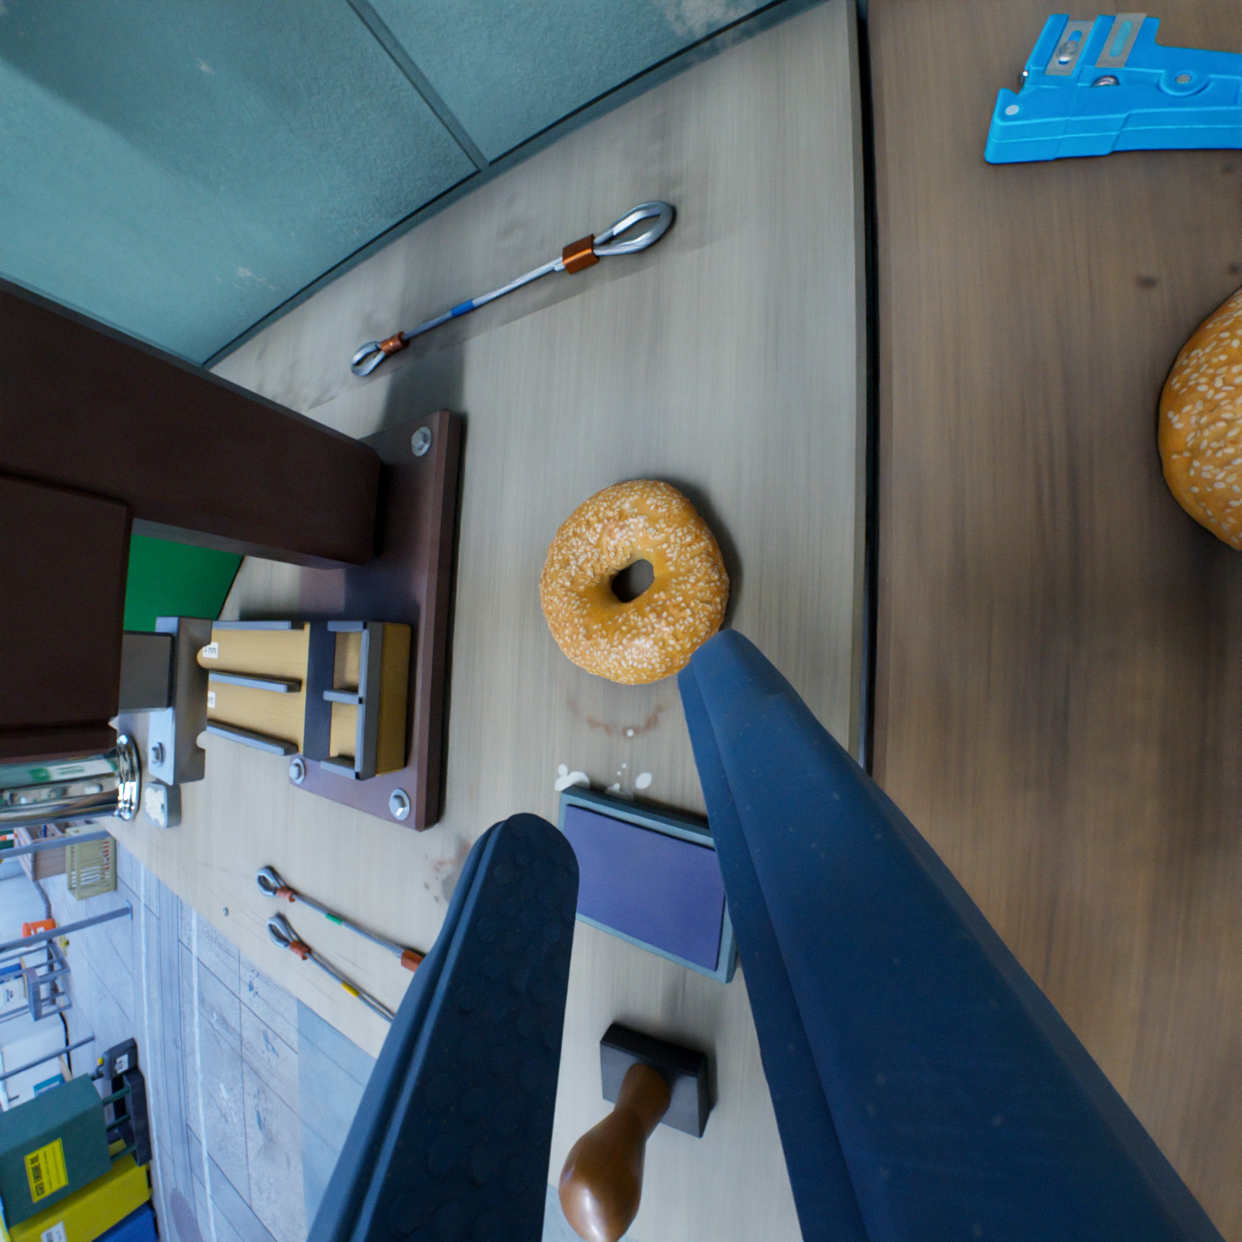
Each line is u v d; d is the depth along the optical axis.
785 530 0.170
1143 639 0.122
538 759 0.218
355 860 0.283
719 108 0.191
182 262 0.317
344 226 0.294
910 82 0.155
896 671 0.151
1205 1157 0.106
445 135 0.237
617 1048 0.179
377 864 0.272
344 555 0.238
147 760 0.474
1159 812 0.118
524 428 0.233
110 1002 3.279
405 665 0.237
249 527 0.195
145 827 0.472
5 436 0.125
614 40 0.193
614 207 0.214
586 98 0.218
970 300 0.145
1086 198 0.130
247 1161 2.132
